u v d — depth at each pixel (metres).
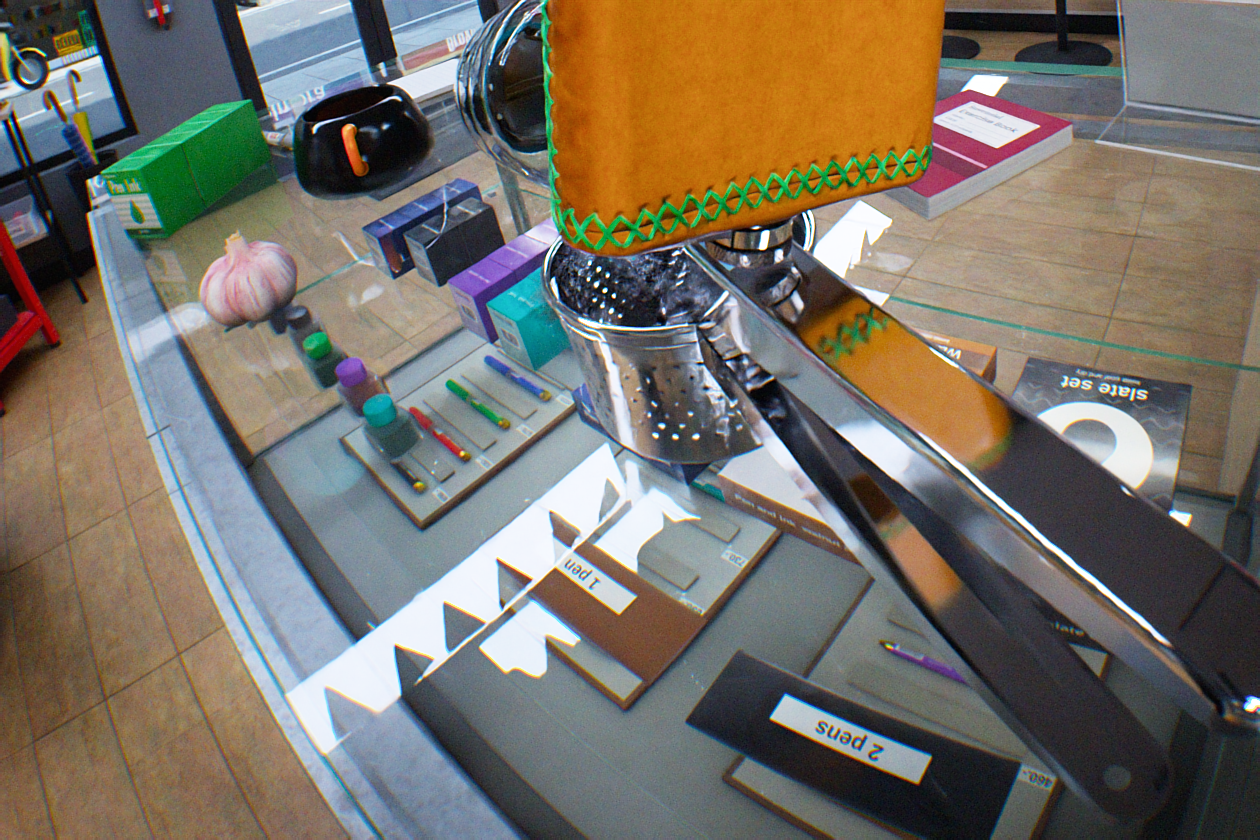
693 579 0.538
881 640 0.451
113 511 1.076
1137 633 0.059
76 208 2.233
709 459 0.220
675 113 0.135
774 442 0.163
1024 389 0.449
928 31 0.160
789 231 0.164
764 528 0.588
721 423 0.216
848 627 0.469
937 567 0.128
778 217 0.157
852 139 0.160
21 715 0.561
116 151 2.254
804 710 0.272
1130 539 0.070
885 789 0.223
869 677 0.417
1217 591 0.058
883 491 0.151
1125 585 0.064
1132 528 0.071
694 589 0.530
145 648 0.766
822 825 0.309
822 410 0.129
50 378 1.538
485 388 0.839
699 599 0.519
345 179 0.475
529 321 0.609
